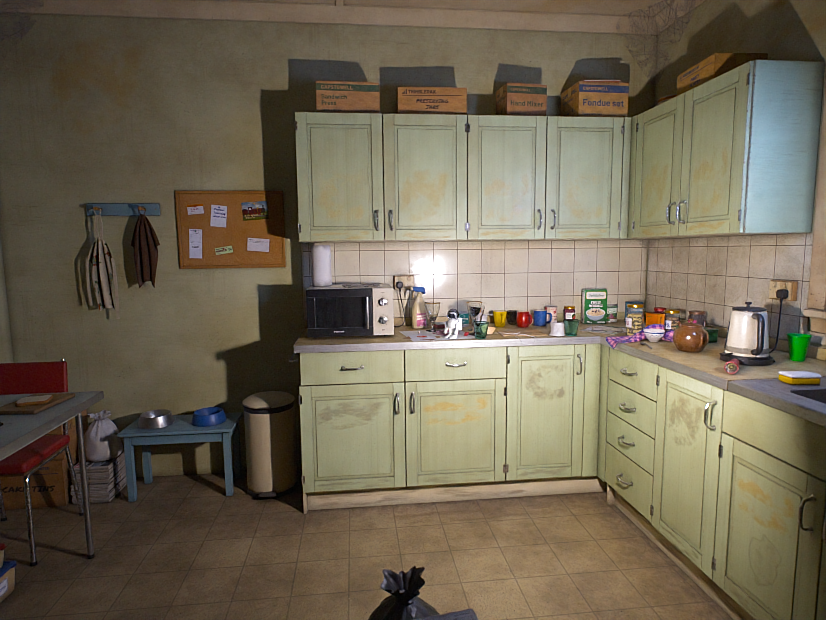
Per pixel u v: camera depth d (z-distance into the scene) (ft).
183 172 9.806
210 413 9.954
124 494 9.649
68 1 9.147
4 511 8.721
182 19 9.498
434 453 8.922
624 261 10.934
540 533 8.157
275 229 10.081
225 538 8.121
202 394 10.329
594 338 8.955
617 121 9.515
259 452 9.343
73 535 8.260
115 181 9.696
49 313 9.842
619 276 10.960
